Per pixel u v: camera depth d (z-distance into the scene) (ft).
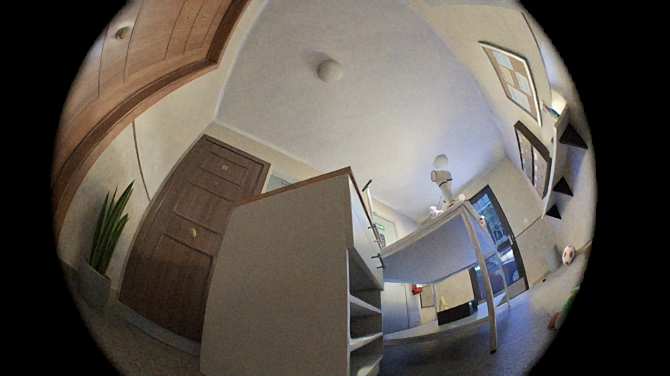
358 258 1.898
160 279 2.803
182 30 1.806
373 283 2.972
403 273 5.486
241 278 1.925
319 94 6.373
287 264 1.827
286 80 5.920
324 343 1.137
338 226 1.891
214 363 1.146
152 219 3.410
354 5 3.572
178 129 4.050
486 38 1.699
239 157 6.651
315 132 7.669
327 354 1.056
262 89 6.145
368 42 4.675
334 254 1.696
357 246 1.789
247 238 2.345
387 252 3.960
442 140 7.434
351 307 1.780
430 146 7.782
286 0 3.413
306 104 6.700
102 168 1.228
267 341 1.281
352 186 2.399
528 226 4.733
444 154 8.029
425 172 9.039
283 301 1.547
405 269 5.152
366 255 2.159
